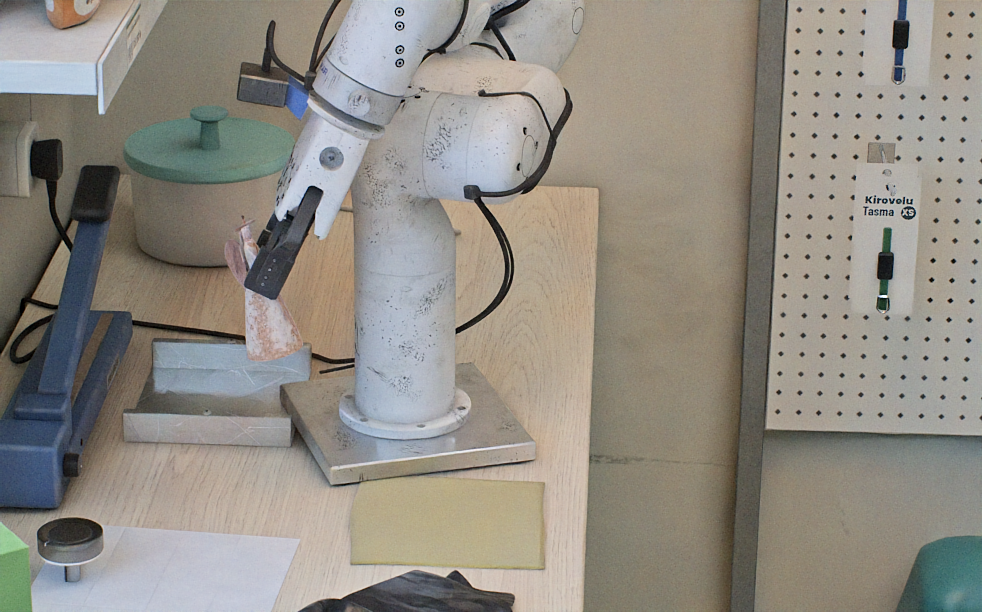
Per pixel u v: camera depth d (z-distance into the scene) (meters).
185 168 3.029
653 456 3.472
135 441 2.645
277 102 2.392
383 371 2.603
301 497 2.541
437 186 2.527
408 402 2.611
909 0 3.085
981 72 3.239
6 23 2.151
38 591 2.366
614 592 3.544
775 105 3.256
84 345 2.771
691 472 3.478
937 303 3.346
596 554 3.525
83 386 2.678
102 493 2.543
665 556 3.522
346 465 2.556
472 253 3.115
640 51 3.283
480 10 2.438
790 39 3.236
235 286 3.015
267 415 2.633
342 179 2.390
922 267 3.330
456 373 2.753
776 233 3.324
